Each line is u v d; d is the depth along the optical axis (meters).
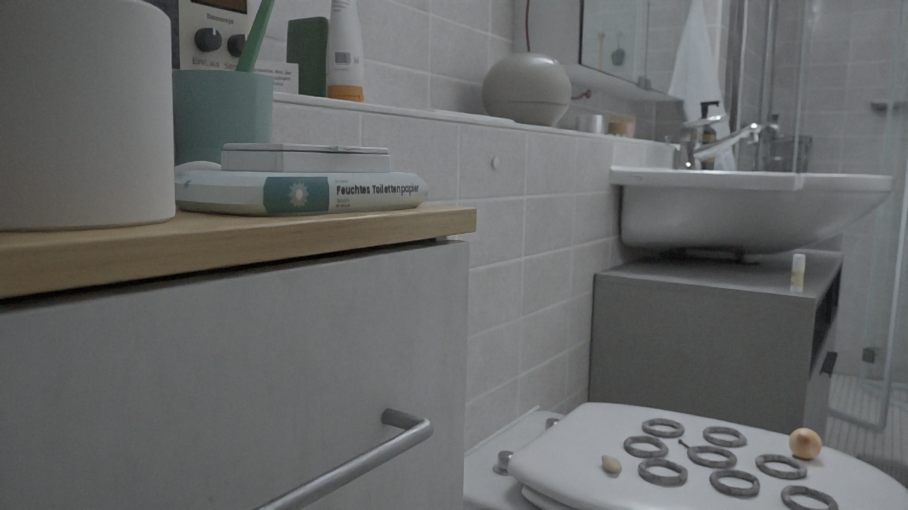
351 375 0.384
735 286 1.246
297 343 0.347
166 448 0.287
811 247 1.868
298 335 0.347
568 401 1.322
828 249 1.857
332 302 0.366
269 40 0.870
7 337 0.230
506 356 1.084
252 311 0.320
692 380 1.281
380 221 0.391
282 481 0.346
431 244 0.455
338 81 0.779
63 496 0.251
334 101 0.705
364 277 0.386
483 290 1.003
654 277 1.330
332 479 0.324
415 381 0.438
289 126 0.657
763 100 2.590
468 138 0.930
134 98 0.288
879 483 0.814
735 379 1.237
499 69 1.194
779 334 1.188
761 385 1.213
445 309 0.461
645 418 1.010
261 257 0.319
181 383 0.290
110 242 0.256
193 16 0.619
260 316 0.324
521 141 1.061
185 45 0.616
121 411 0.268
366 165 0.432
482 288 1.000
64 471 0.250
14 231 0.263
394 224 0.402
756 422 1.224
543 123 1.214
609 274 1.356
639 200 1.419
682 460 0.863
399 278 0.414
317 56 0.810
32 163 0.261
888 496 0.781
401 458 0.433
